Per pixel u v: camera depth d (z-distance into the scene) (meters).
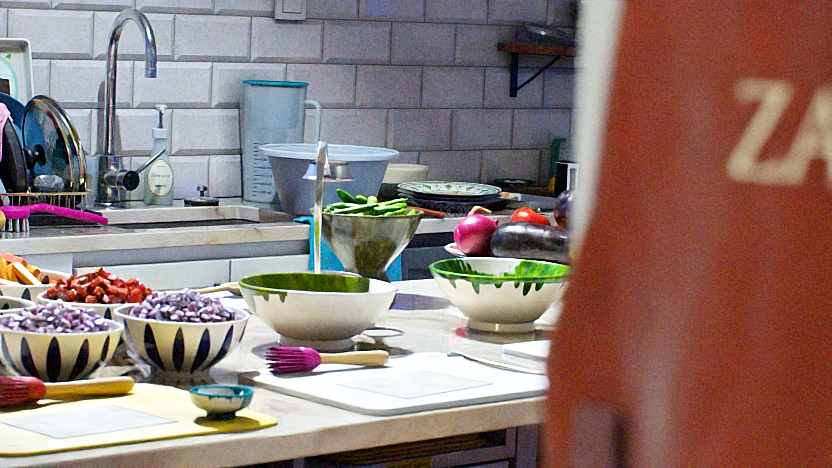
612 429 0.546
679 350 0.507
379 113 4.856
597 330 0.548
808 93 0.478
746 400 0.483
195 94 4.502
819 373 0.472
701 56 0.507
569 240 3.172
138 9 4.387
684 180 0.516
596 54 0.588
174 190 4.492
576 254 0.542
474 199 4.458
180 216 4.325
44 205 3.814
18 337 2.252
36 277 2.658
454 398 2.291
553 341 0.552
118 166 4.279
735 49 0.497
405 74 4.893
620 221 0.535
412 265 4.279
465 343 2.722
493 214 4.455
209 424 2.112
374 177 4.262
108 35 4.340
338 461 2.652
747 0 0.494
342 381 2.365
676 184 0.519
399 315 2.943
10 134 3.847
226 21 4.537
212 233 3.939
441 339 2.746
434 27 4.941
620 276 0.539
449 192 4.604
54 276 2.737
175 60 4.466
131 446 2.015
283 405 2.252
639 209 0.531
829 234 0.470
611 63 0.532
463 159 5.045
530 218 3.358
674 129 0.518
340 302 2.548
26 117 4.001
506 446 2.804
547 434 0.558
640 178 0.529
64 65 4.278
